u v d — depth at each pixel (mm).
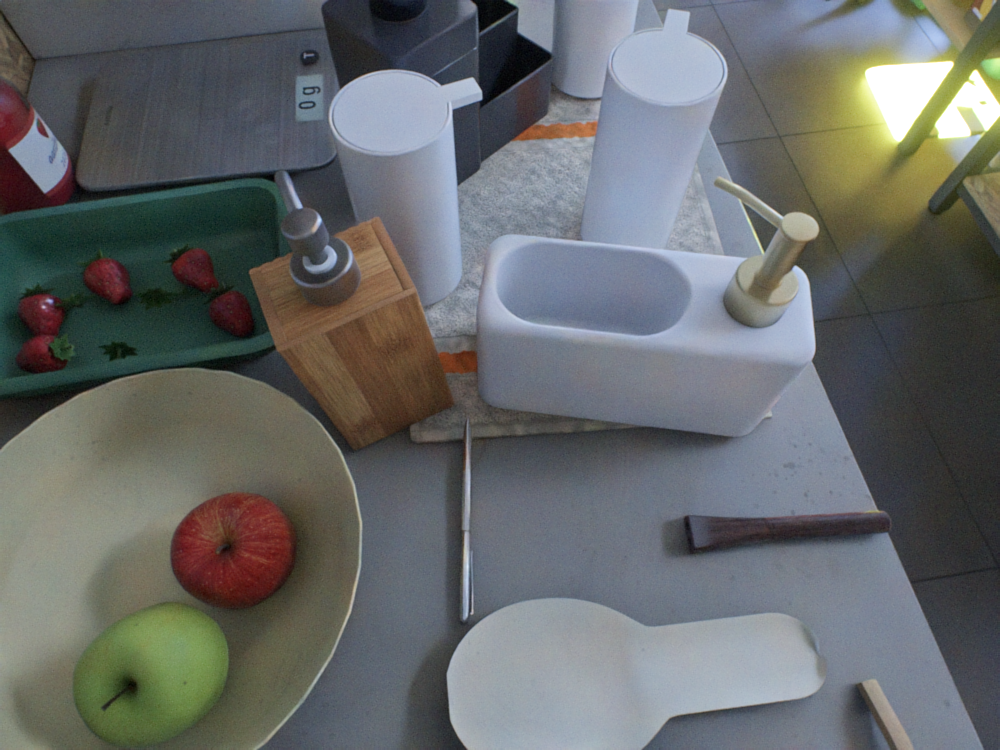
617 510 430
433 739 370
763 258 336
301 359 341
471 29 444
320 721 375
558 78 599
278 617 395
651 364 374
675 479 439
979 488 1367
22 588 382
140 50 649
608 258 397
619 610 401
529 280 424
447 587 408
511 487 438
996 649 1224
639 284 414
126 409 405
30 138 496
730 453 447
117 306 505
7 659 362
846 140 1833
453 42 440
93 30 627
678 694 368
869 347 1525
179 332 493
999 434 1422
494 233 532
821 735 369
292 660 367
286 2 632
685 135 403
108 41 639
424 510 431
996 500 1355
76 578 399
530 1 678
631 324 453
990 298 1585
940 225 1690
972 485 1370
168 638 323
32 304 474
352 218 547
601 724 363
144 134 569
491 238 530
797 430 455
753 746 367
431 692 381
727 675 376
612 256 395
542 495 435
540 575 411
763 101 1908
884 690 379
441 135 374
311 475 411
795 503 431
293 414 392
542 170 564
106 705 310
